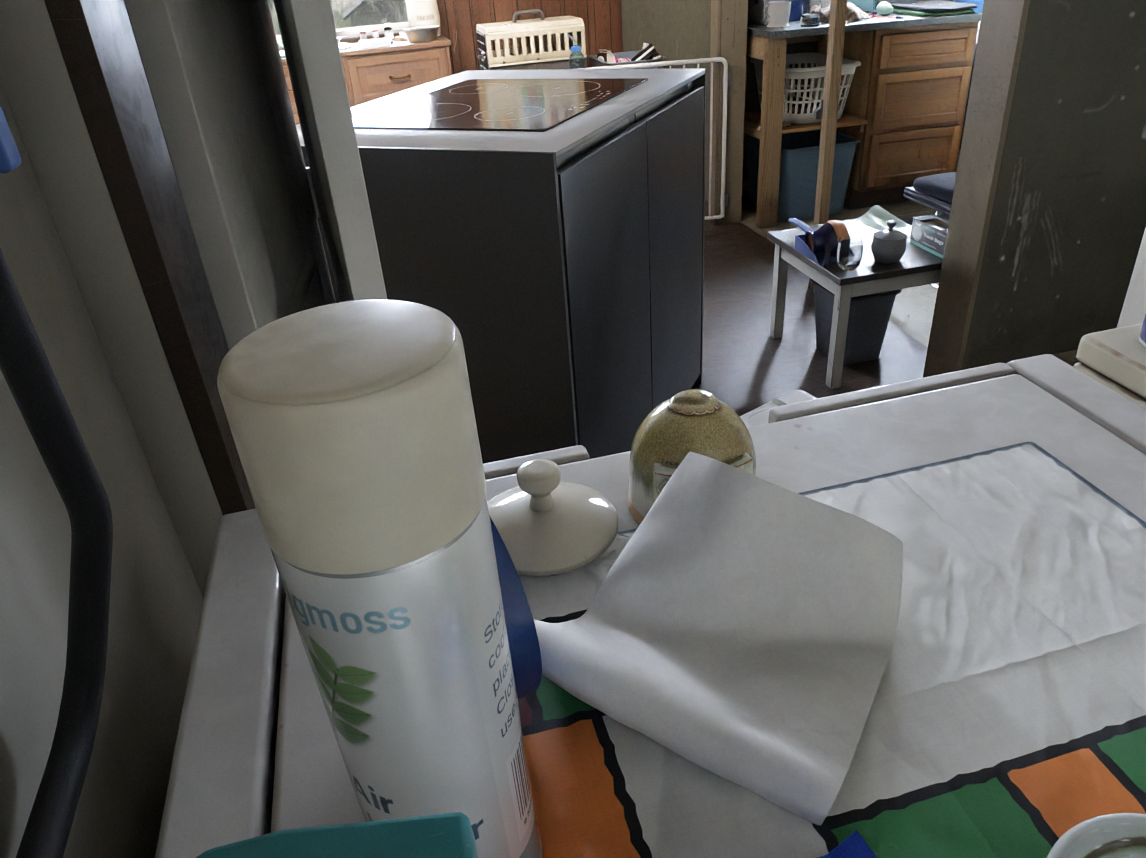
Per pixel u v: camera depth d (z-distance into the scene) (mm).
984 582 455
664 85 1894
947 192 2471
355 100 4136
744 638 430
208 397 611
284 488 200
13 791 359
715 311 3035
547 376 1606
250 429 195
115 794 460
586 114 1644
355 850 133
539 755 379
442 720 247
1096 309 2369
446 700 244
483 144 1463
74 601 375
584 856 335
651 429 500
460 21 4483
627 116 1641
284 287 805
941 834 331
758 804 350
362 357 203
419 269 1602
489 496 560
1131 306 1382
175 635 612
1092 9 1894
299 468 195
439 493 212
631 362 1905
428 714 243
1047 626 424
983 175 2085
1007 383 645
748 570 428
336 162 622
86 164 514
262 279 705
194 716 413
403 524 208
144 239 544
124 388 592
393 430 195
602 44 4731
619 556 462
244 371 201
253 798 370
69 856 395
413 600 221
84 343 543
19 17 467
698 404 493
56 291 512
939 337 2390
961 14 3555
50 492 454
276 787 374
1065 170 2100
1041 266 2237
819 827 338
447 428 208
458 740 254
